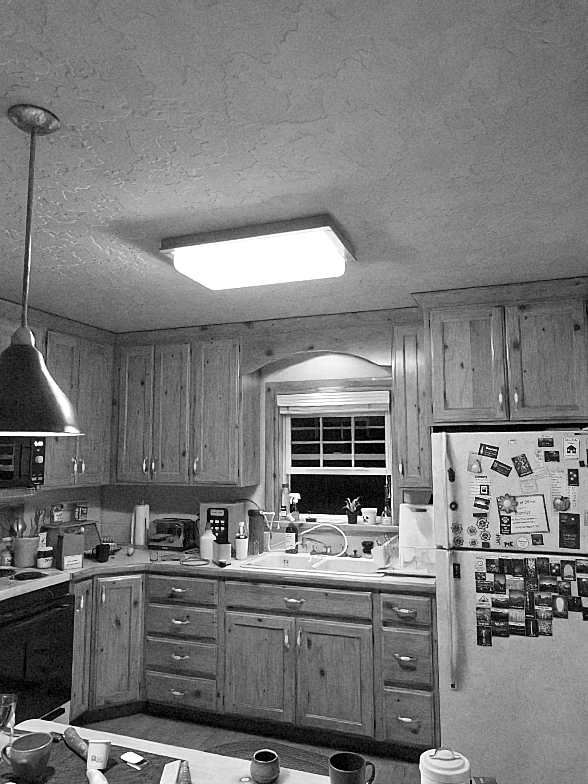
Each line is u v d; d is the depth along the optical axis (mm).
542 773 2568
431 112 1449
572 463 2659
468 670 2717
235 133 1542
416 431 3347
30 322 3424
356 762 1409
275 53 1233
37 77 1309
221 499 4083
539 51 1229
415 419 3356
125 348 4112
